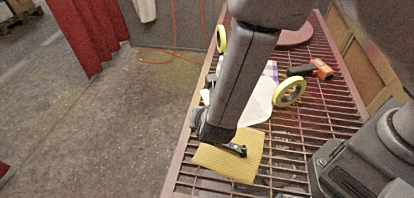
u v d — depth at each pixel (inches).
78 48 69.32
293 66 35.07
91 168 57.57
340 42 55.18
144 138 64.37
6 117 71.53
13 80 86.06
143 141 63.60
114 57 96.31
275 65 34.26
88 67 75.02
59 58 96.94
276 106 28.16
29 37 112.37
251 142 24.02
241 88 7.94
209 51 37.81
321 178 18.33
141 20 84.93
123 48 101.68
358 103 28.04
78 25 66.39
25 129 67.65
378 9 6.01
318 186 18.56
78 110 73.21
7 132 66.91
